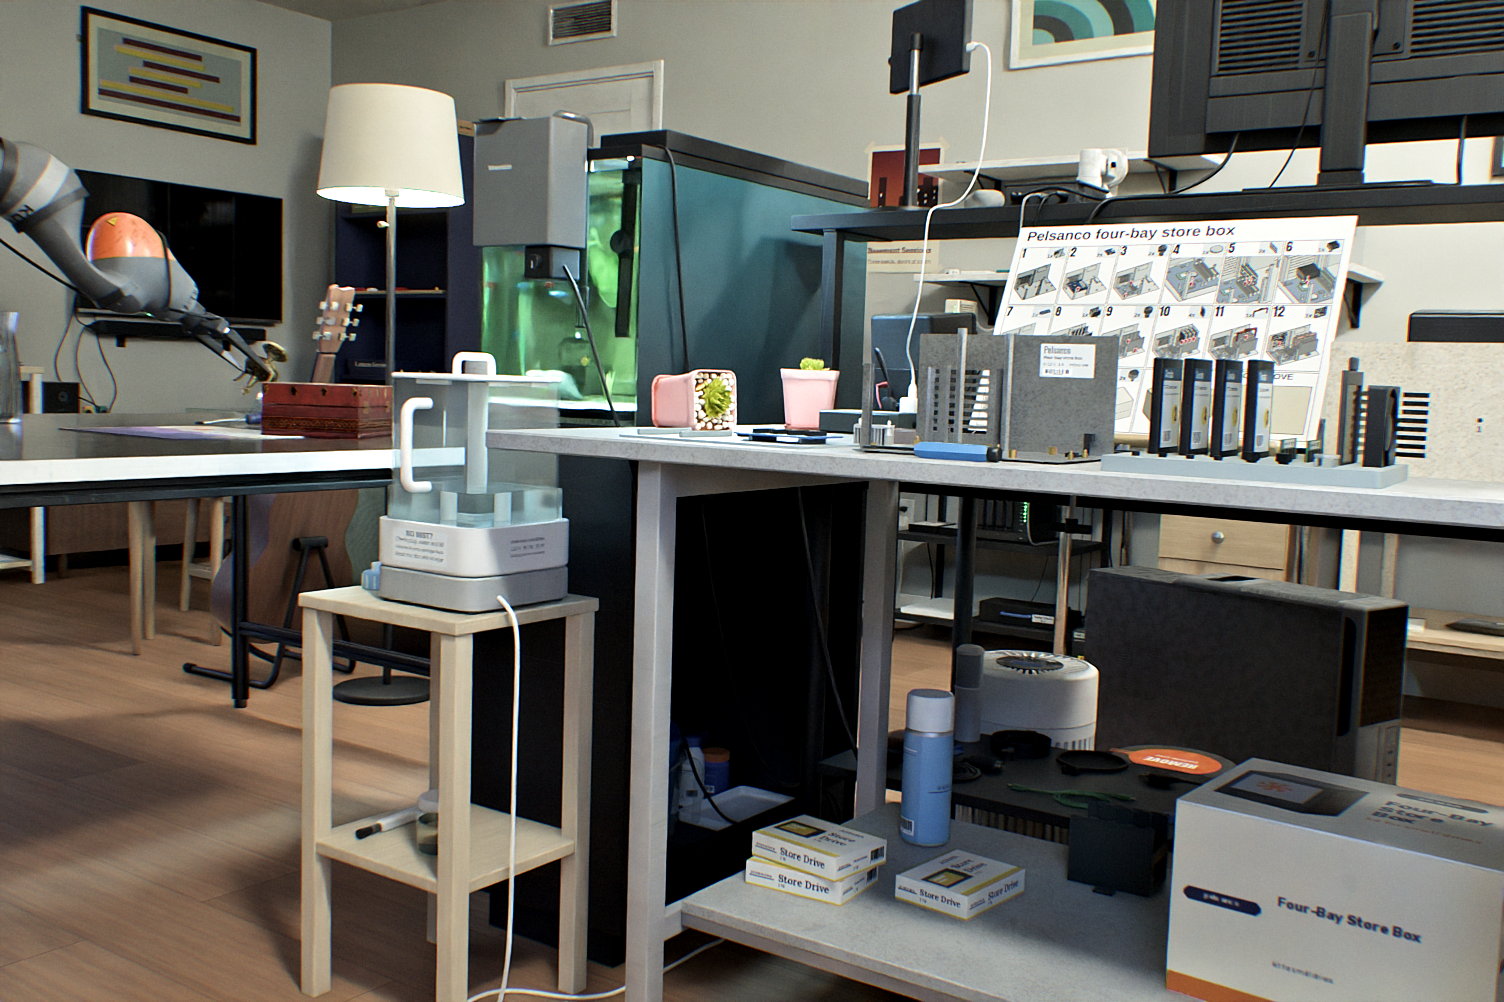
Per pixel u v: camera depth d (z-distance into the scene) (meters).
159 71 5.863
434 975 1.966
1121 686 2.858
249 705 3.464
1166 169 4.287
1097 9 4.439
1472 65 1.681
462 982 1.741
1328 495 1.112
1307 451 1.225
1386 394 1.170
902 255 4.890
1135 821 1.770
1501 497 1.069
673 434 1.624
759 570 2.559
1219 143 1.887
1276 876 1.360
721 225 2.050
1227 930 1.394
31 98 5.445
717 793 2.561
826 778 2.251
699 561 2.578
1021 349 1.477
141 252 2.479
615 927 1.975
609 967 2.011
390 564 1.796
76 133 5.602
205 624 4.497
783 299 2.198
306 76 6.465
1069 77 4.512
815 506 2.180
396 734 3.238
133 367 5.879
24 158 2.342
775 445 1.451
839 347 2.134
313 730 1.853
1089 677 2.425
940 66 2.089
